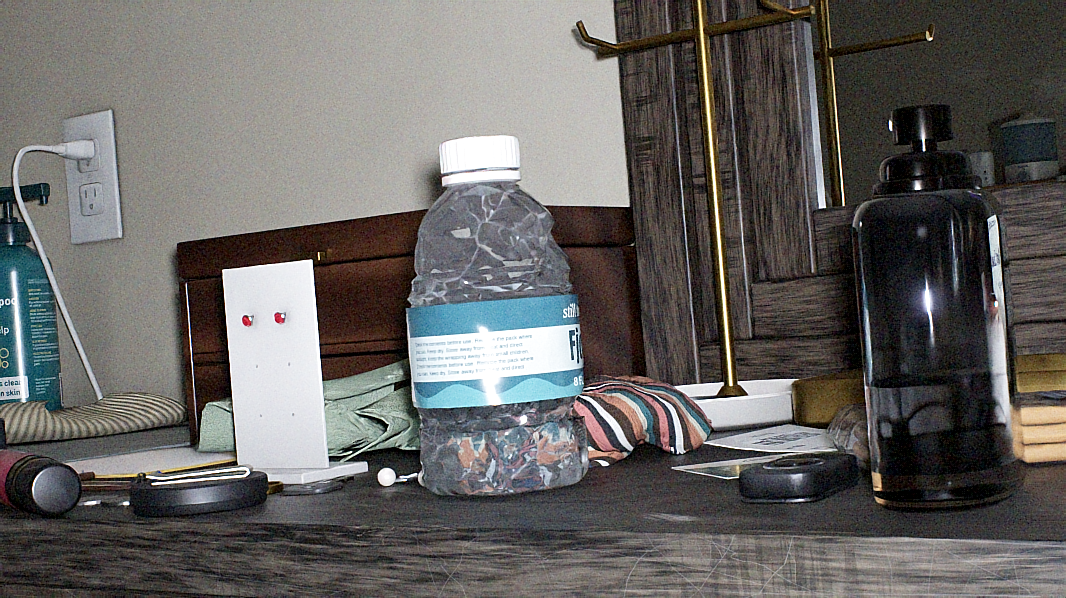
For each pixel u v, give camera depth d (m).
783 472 0.523
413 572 0.544
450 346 0.601
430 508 0.590
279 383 0.754
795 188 0.949
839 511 0.495
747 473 0.530
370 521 0.566
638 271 0.996
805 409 0.768
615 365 0.977
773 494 0.524
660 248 0.986
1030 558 0.416
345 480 0.711
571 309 0.616
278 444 0.756
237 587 0.596
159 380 1.390
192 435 1.009
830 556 0.450
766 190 0.960
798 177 0.947
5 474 0.692
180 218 1.364
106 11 1.411
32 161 1.483
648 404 0.686
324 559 0.569
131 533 0.631
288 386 0.751
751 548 0.465
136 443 1.098
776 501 0.521
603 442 0.674
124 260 1.411
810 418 0.767
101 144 1.414
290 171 1.284
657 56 0.981
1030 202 0.865
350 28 1.238
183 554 0.613
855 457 0.557
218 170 1.334
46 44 1.463
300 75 1.272
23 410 1.192
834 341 0.918
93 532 0.646
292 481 0.722
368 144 1.232
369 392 0.900
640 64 0.988
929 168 0.488
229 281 0.772
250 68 1.306
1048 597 0.413
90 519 0.647
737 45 0.969
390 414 0.802
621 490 0.597
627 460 0.706
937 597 0.431
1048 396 0.575
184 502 0.629
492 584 0.523
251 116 1.308
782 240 0.955
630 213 1.003
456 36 1.176
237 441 0.773
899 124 0.505
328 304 0.935
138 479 0.755
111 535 0.639
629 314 0.994
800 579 0.456
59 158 1.459
